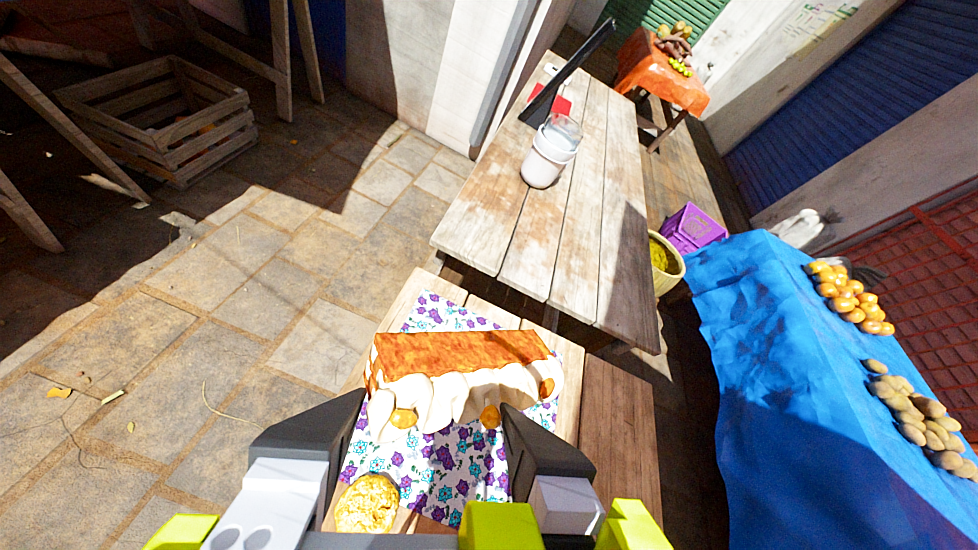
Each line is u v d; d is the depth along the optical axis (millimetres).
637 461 495
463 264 660
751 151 4120
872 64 3117
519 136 886
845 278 1431
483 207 651
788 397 1110
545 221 706
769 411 1144
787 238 2339
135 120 1228
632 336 607
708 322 1558
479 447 416
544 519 103
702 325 1565
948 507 881
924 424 1000
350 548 85
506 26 1505
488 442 424
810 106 3590
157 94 1263
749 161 4070
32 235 913
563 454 125
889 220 2373
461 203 632
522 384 186
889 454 916
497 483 401
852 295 1332
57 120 823
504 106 1786
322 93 1776
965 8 2589
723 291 1545
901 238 2332
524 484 123
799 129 3572
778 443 1066
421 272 538
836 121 3193
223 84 1298
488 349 190
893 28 3088
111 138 1083
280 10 1303
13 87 756
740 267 1535
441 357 167
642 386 586
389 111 2022
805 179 3215
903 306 2154
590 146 1038
